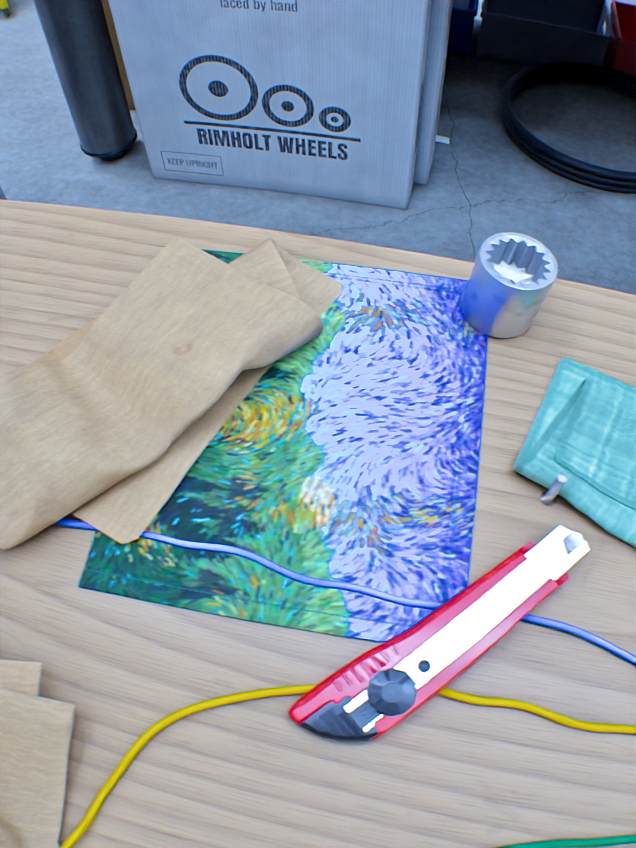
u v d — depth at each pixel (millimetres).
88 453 333
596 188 1697
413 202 1670
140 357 365
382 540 333
